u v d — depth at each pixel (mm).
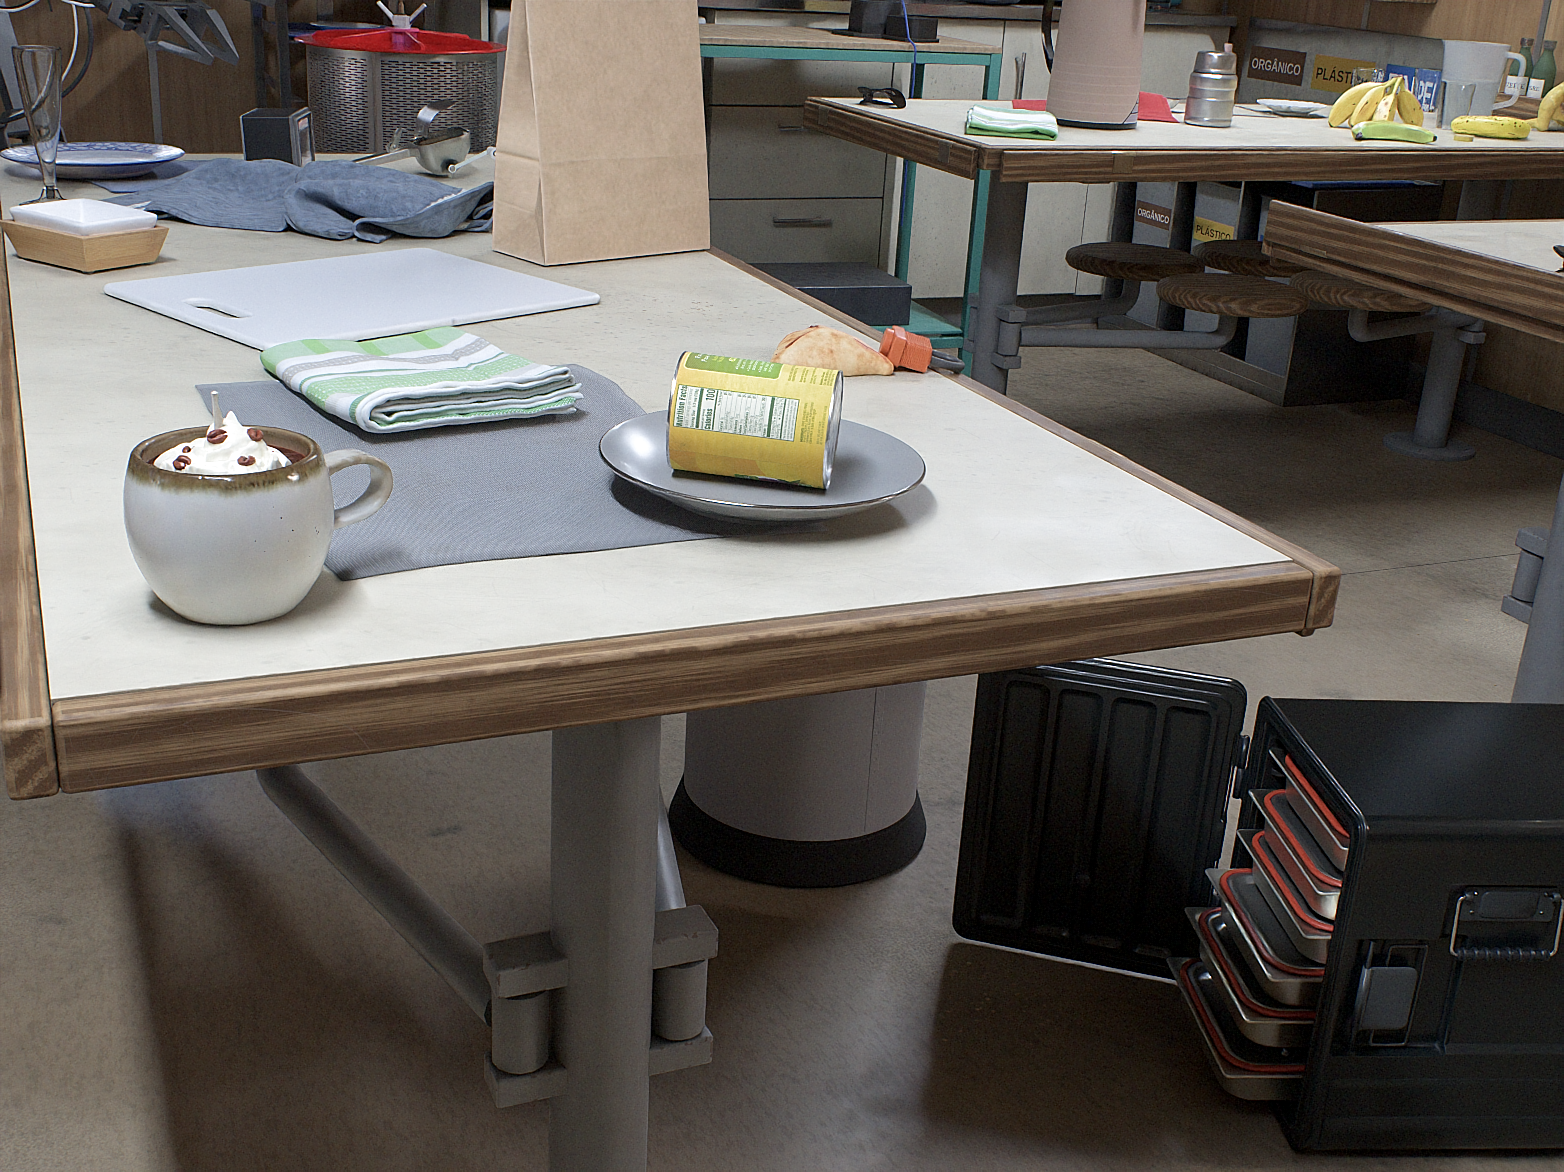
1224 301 3395
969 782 1933
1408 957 1622
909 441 1257
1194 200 4770
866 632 929
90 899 1999
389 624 890
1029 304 5130
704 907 2057
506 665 853
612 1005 1254
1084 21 3256
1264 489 3755
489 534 1020
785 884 2104
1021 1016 1887
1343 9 4646
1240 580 1026
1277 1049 1732
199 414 1220
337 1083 1717
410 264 1705
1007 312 3442
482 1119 1678
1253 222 4529
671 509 1082
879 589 976
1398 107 3596
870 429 1178
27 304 1498
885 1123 1707
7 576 922
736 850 2118
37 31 4306
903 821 2168
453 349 1353
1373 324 3716
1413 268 2065
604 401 1302
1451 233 2337
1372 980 1611
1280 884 1708
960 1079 1778
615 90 1794
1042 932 1970
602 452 1085
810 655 920
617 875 1215
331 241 1841
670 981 1294
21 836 2120
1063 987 1943
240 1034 1781
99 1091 1685
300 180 1971
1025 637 974
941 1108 1733
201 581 849
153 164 2118
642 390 1347
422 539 1006
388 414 1176
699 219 1892
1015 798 1927
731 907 2060
